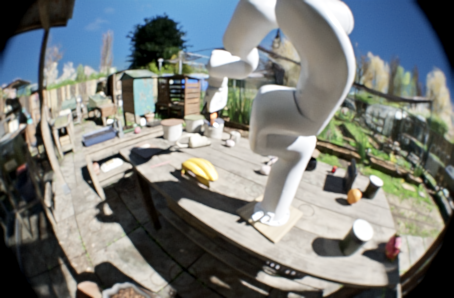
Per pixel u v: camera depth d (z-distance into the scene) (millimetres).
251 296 645
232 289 704
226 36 276
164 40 15694
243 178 682
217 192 583
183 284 709
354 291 197
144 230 1099
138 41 14463
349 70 125
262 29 215
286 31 139
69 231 748
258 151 358
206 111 625
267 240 380
